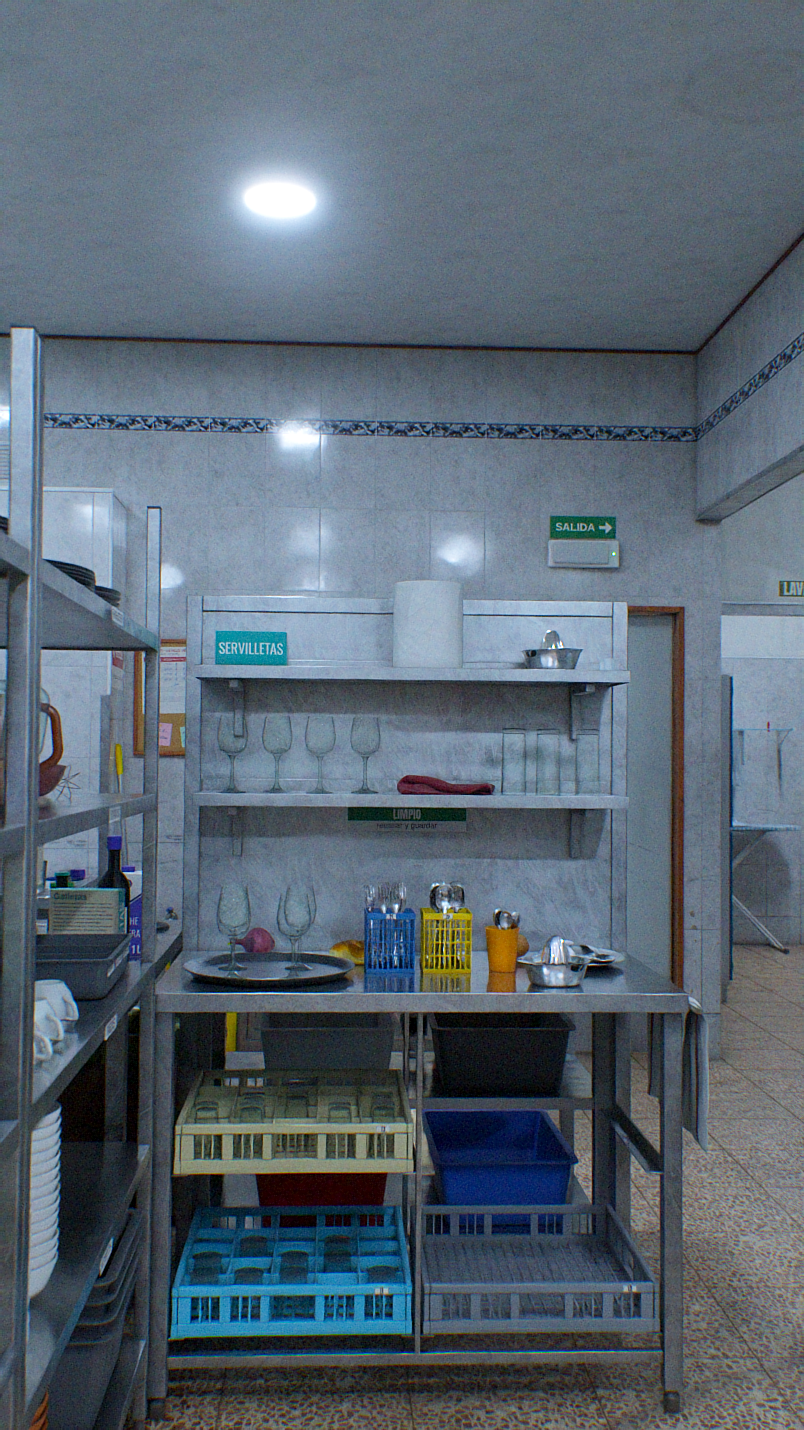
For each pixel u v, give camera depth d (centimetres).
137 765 604.7
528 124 401.2
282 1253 311.9
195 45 359.2
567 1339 319.7
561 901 343.4
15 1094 156.6
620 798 320.5
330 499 611.9
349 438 613.1
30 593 158.3
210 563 608.5
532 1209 333.8
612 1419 282.2
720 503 579.6
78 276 532.5
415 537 613.4
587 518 617.1
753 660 995.7
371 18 345.2
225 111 395.1
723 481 577.0
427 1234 345.0
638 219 470.8
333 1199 348.2
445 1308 294.7
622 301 554.8
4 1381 133.0
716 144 413.7
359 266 517.6
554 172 433.6
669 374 621.1
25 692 157.8
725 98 385.3
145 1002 272.5
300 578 610.4
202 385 610.3
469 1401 289.0
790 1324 330.2
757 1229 395.2
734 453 561.8
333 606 341.8
